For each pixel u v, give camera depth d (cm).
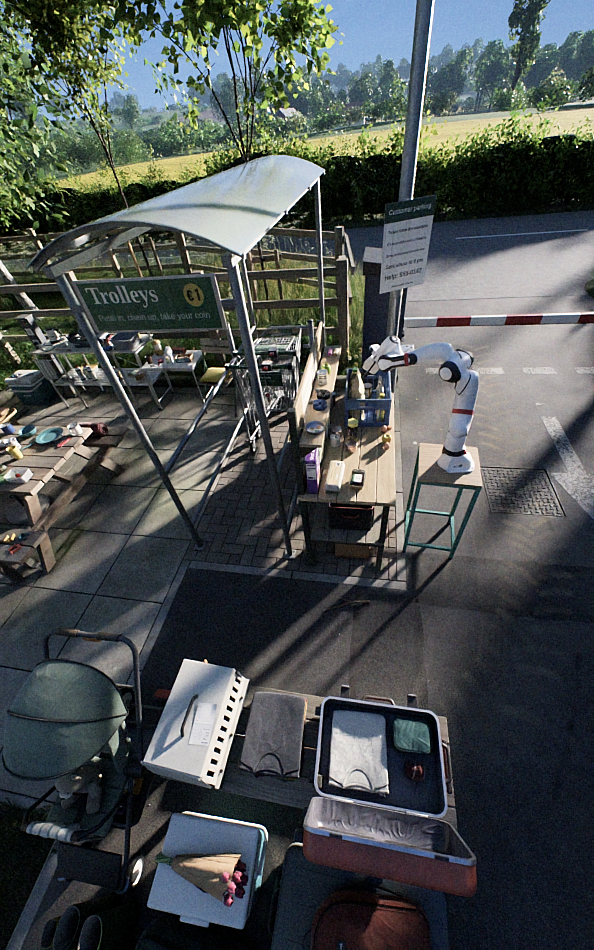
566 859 162.5
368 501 214.3
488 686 212.8
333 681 222.5
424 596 255.4
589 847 164.4
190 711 151.3
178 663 238.7
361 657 230.7
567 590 248.8
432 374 462.7
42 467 278.9
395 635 238.4
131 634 255.9
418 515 306.1
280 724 161.6
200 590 275.3
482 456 349.0
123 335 421.0
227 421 431.4
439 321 359.7
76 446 297.9
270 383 327.5
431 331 549.9
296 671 228.5
